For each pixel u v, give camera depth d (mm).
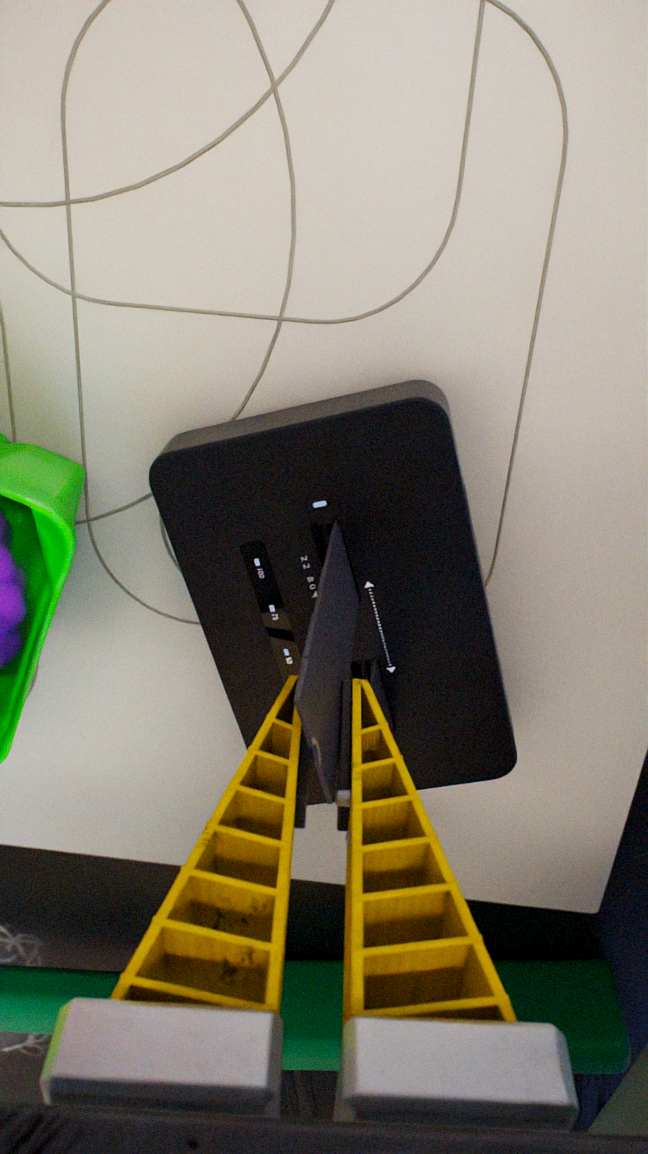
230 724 264
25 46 185
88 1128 90
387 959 123
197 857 135
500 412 213
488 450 218
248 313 207
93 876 334
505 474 220
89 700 264
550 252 195
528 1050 108
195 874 132
